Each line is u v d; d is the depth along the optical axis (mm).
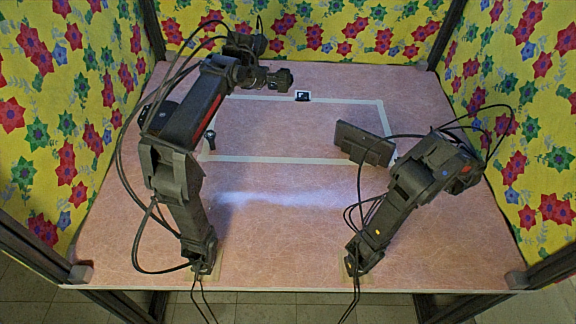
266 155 1125
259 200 1007
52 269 744
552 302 1101
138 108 617
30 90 719
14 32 676
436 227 977
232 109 1266
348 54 1472
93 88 963
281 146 1155
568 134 794
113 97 1073
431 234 961
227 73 634
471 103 1202
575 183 780
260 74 782
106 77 1030
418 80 1446
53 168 803
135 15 1222
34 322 1539
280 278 857
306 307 1641
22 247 654
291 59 1493
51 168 796
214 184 1037
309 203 1009
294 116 1257
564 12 825
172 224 941
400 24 1363
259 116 1248
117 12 1107
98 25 985
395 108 1317
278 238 929
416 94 1381
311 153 1141
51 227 814
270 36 1409
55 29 797
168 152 537
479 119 1161
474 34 1198
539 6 902
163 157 555
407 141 1201
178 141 535
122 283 829
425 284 866
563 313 1058
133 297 1631
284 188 1041
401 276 876
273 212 983
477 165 727
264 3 1296
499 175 1048
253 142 1161
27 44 712
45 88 768
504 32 1035
